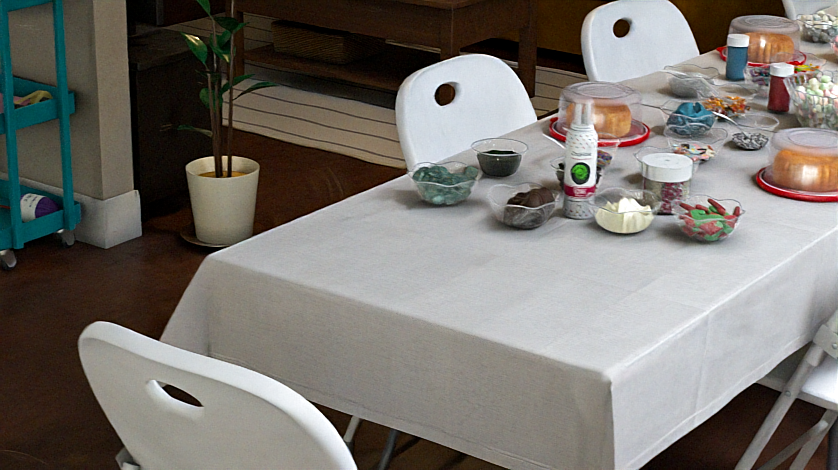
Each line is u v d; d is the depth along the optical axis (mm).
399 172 5666
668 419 2629
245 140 5978
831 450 3624
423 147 3525
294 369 2786
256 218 5228
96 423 3919
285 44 6642
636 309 2649
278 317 2778
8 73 4590
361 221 3008
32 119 4723
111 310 4541
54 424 3911
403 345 2636
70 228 4896
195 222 5004
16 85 4978
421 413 2651
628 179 3246
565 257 2855
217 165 4959
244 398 2188
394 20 6142
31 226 4803
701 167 3321
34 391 4072
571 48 6938
